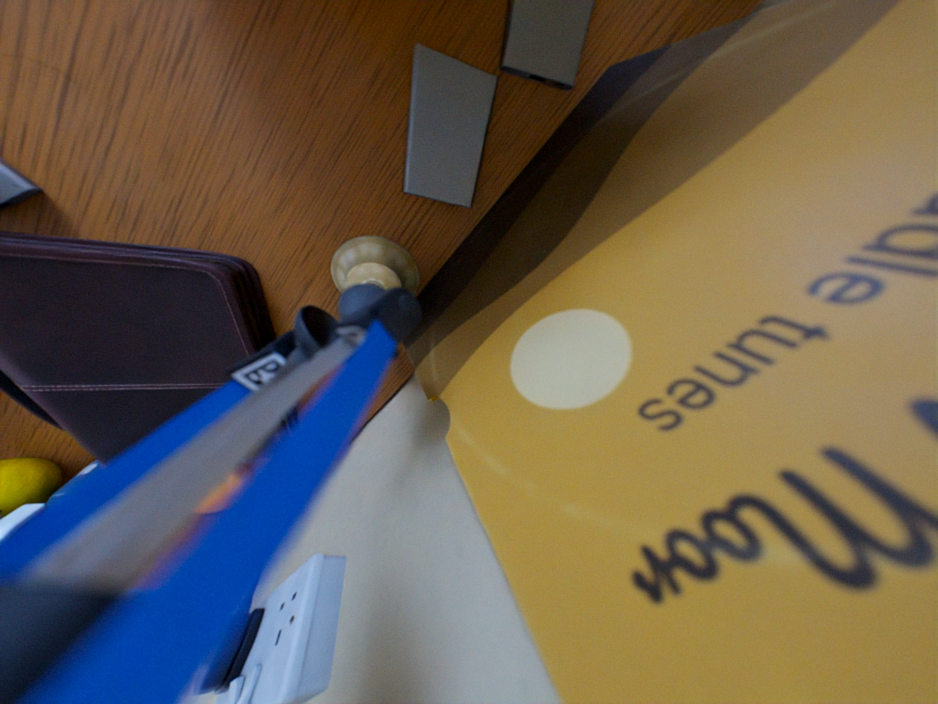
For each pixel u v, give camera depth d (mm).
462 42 183
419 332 244
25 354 189
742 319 92
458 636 128
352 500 289
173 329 203
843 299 78
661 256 120
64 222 187
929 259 71
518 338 159
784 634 63
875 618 57
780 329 84
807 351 79
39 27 143
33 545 58
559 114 219
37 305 175
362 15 166
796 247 90
